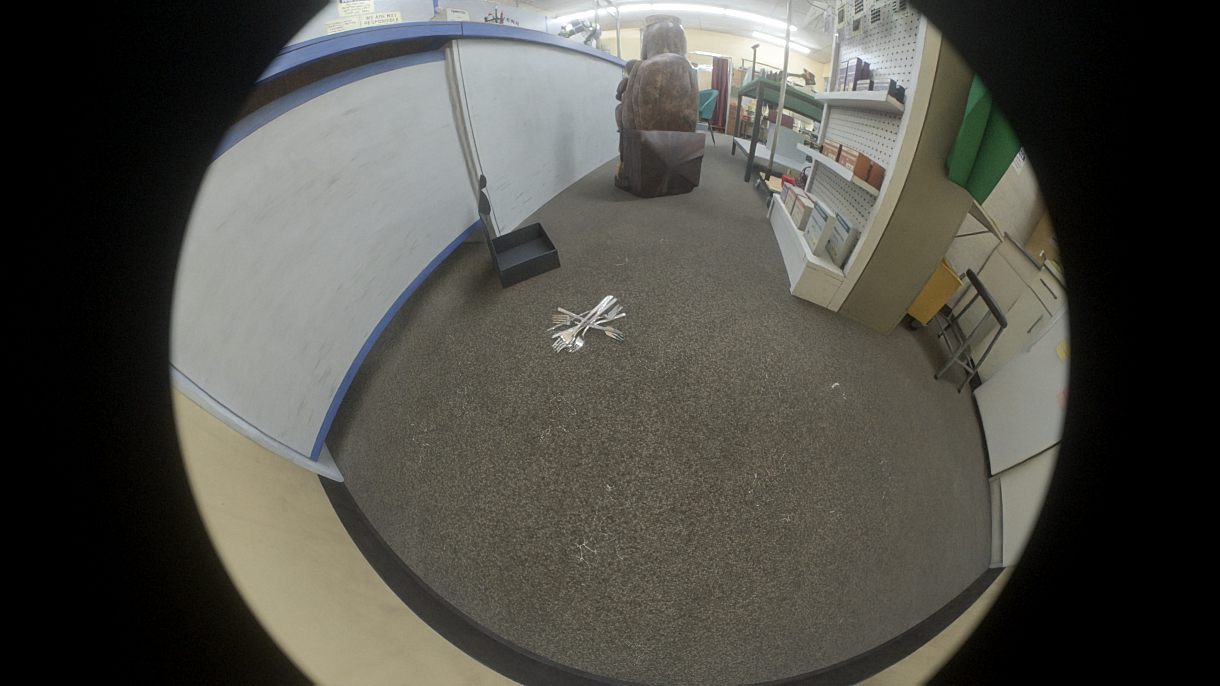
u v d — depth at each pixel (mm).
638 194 1048
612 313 624
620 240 828
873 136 248
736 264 751
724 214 980
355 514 264
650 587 290
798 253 651
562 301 660
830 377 501
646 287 683
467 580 271
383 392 501
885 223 335
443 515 346
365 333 441
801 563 269
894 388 455
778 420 454
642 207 995
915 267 342
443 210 592
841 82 221
